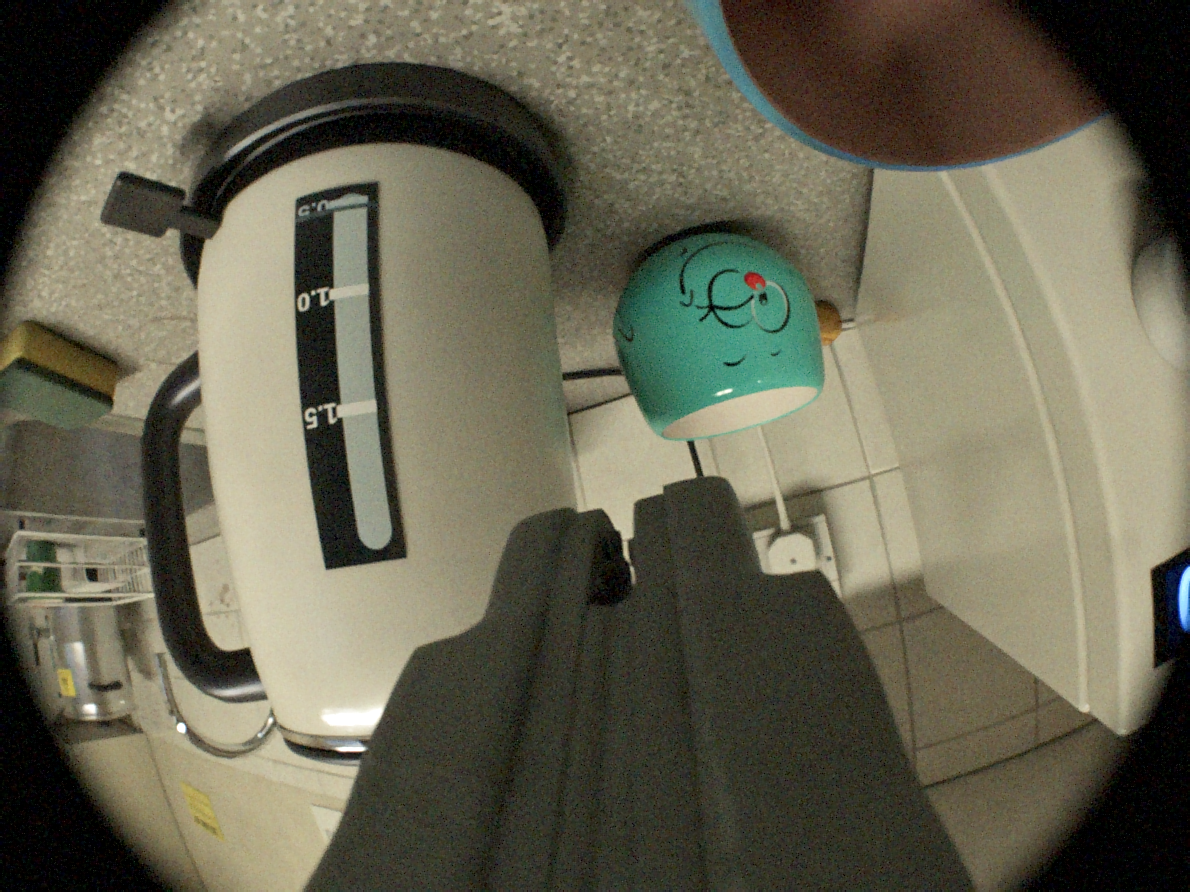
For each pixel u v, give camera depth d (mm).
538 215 207
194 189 145
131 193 112
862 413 517
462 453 149
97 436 600
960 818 346
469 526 146
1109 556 103
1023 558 176
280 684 133
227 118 140
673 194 268
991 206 130
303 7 110
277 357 135
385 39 136
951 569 309
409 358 144
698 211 287
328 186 142
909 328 284
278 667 133
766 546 508
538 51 160
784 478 541
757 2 81
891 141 76
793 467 539
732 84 190
